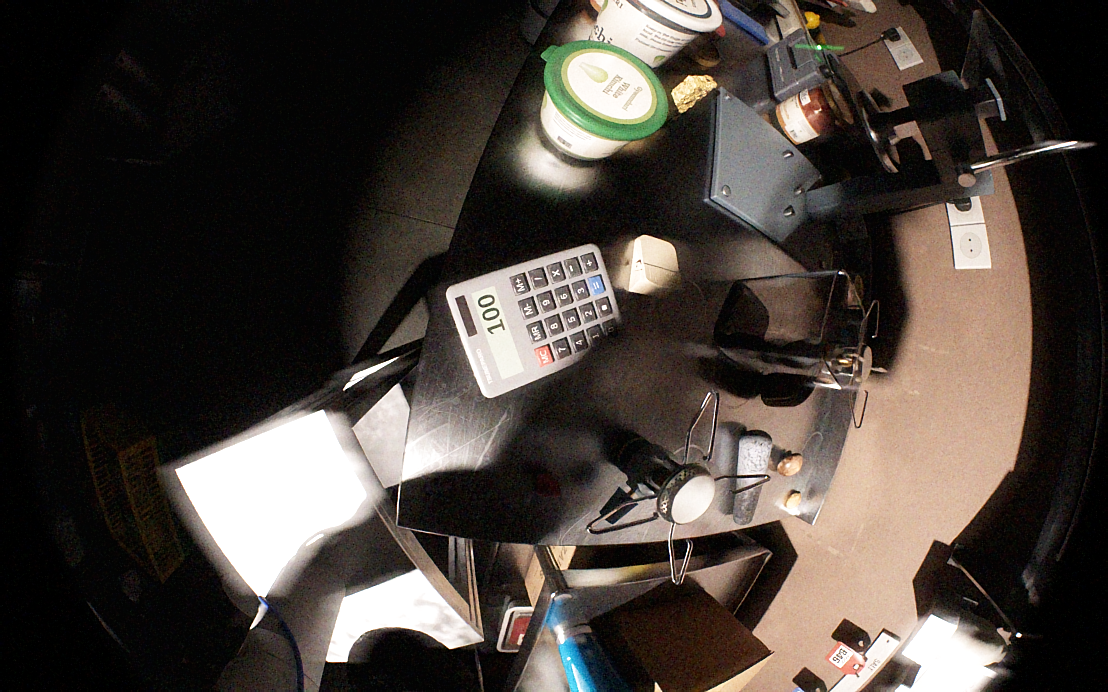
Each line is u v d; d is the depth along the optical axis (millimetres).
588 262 284
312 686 105
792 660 291
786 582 422
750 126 349
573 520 314
